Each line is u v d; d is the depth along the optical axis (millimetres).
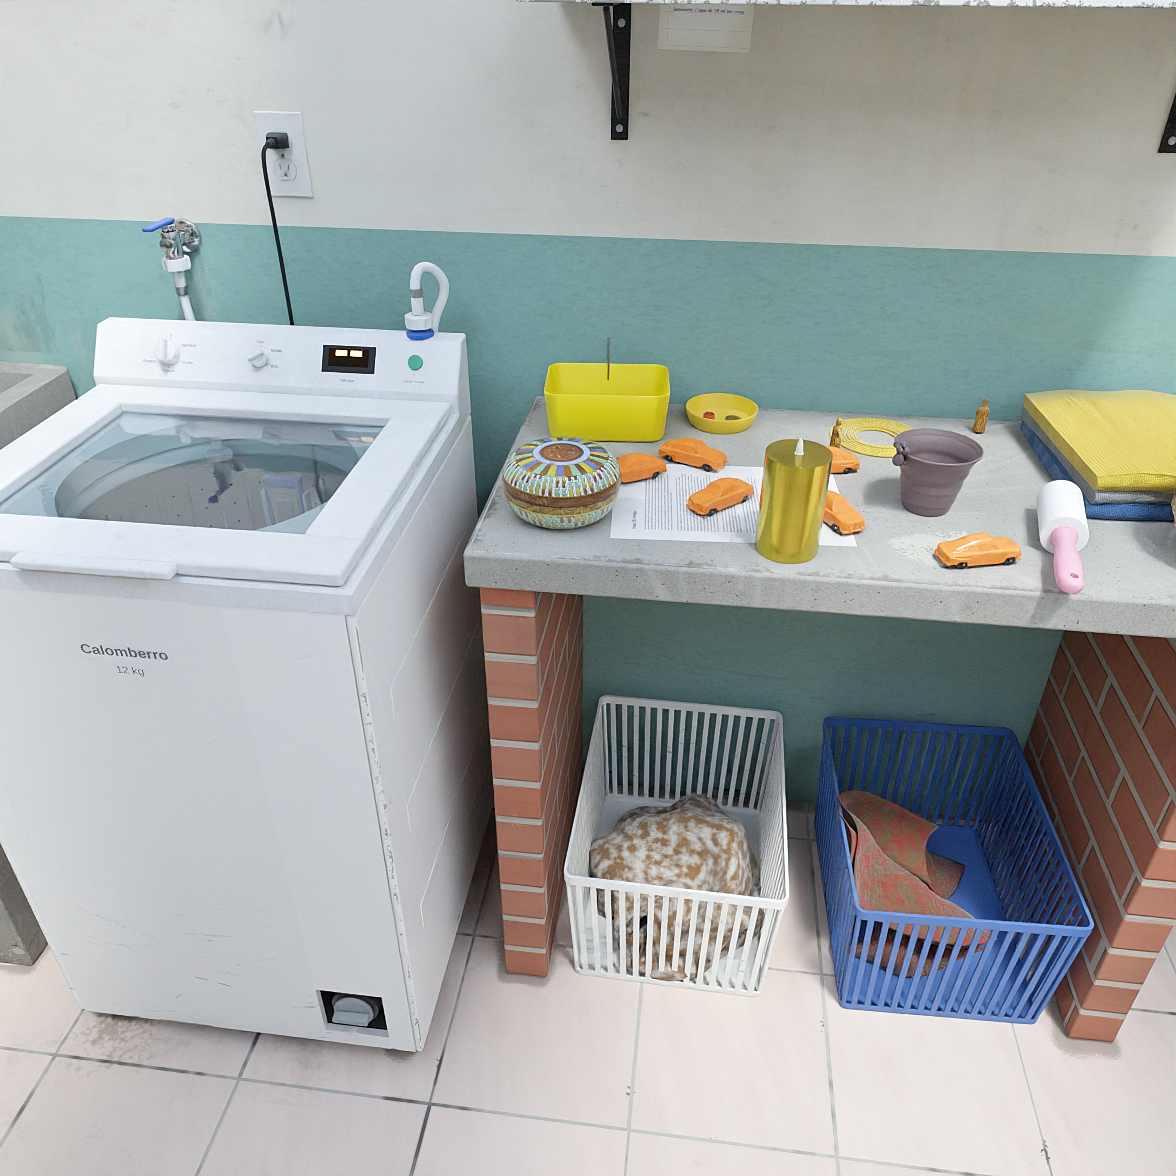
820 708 1828
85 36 1350
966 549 1103
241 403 1379
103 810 1249
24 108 1413
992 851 1858
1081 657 1584
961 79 1245
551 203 1392
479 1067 1491
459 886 1636
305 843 1234
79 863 1316
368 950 1341
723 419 1465
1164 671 1308
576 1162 1374
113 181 1455
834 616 1713
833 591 1105
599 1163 1373
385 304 1506
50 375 1592
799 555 1115
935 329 1420
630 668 1834
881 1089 1465
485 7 1269
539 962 1598
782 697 1826
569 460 1168
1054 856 1544
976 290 1383
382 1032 1459
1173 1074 1486
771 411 1502
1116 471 1186
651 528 1190
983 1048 1521
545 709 1370
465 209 1412
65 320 1590
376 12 1288
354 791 1169
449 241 1440
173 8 1316
